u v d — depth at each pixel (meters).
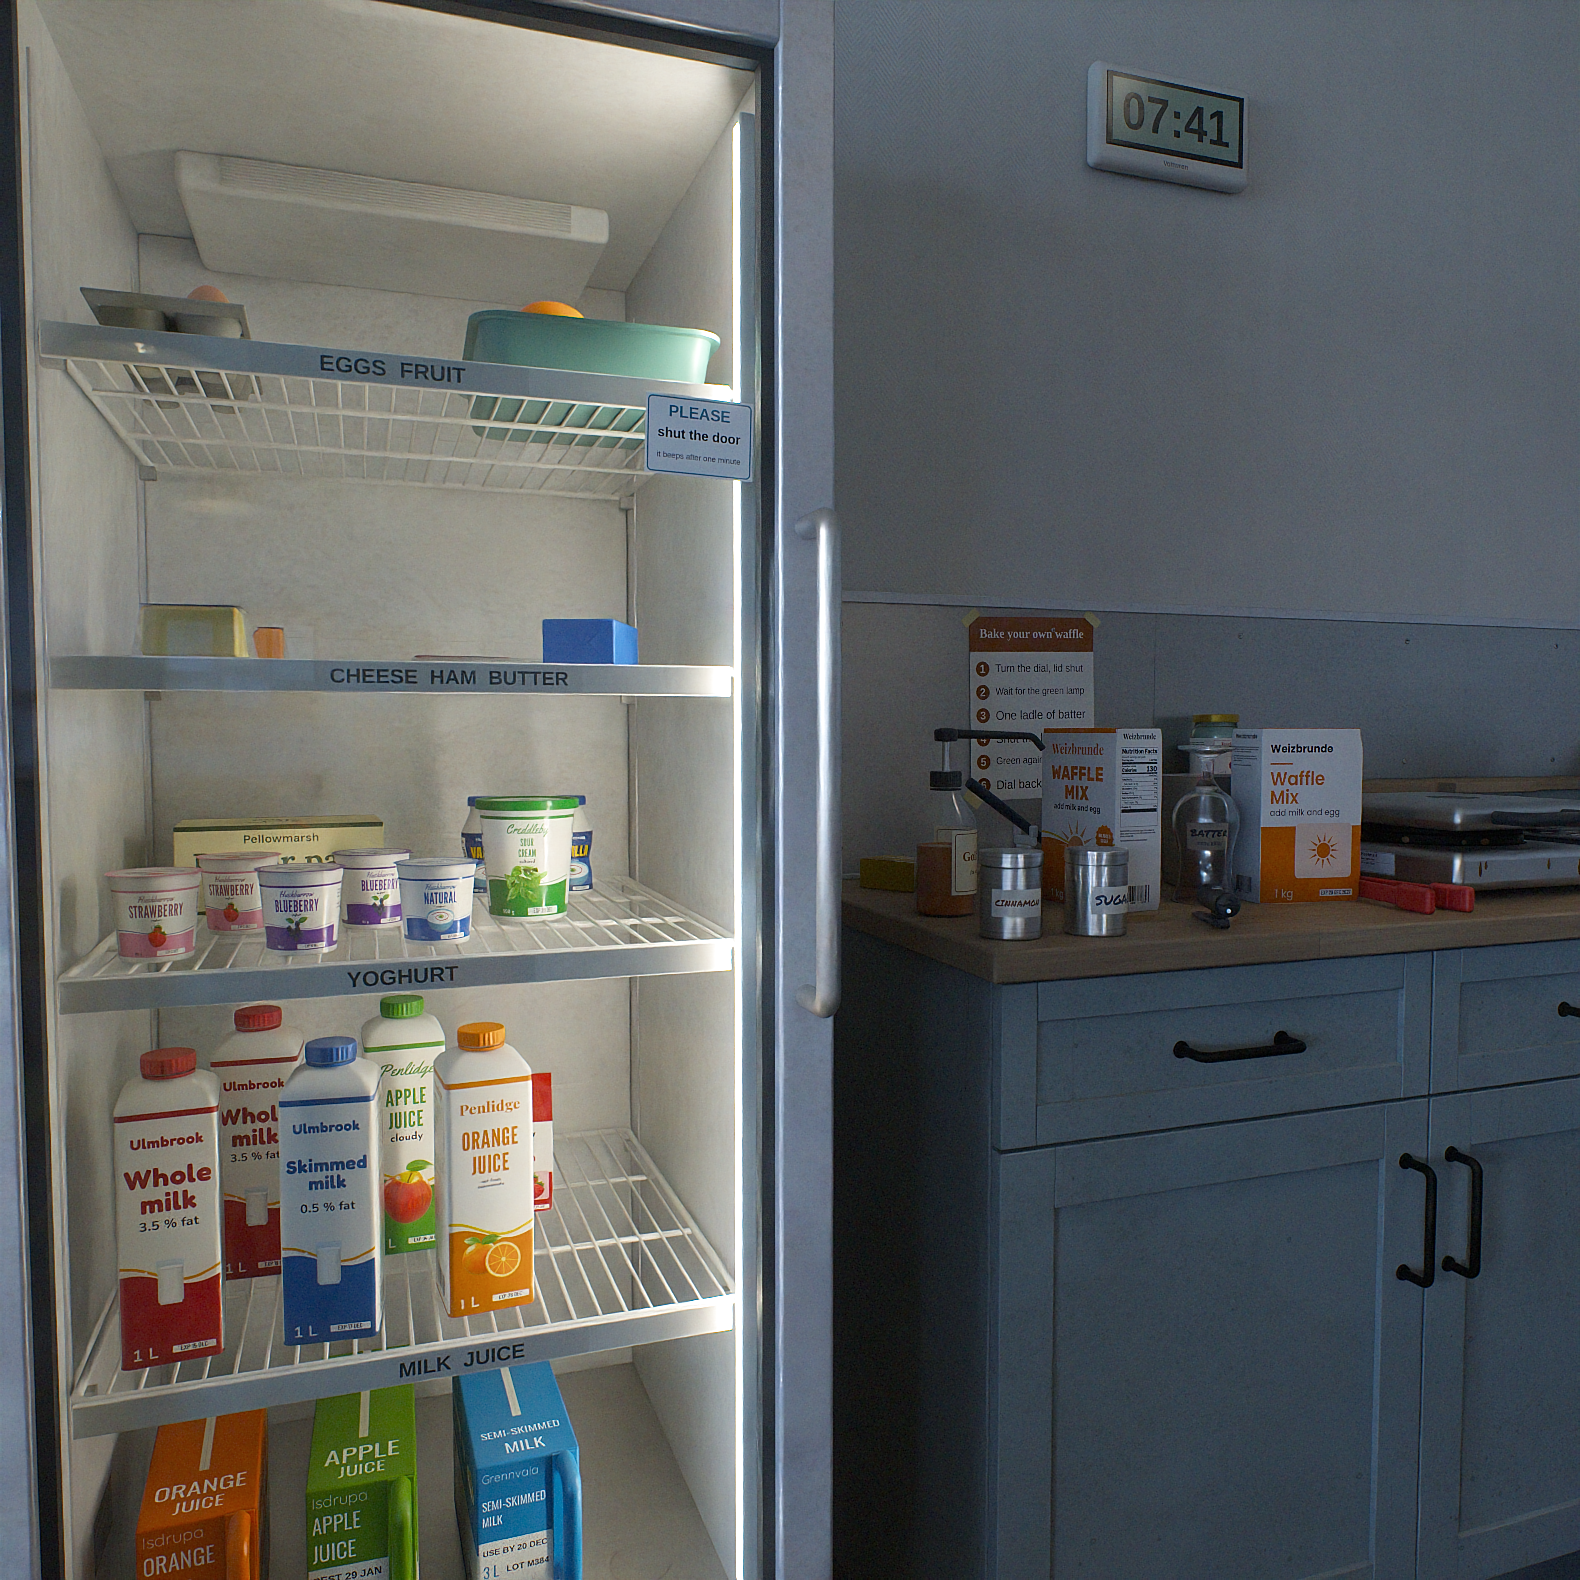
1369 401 2.015
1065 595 1.839
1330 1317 1.357
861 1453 1.546
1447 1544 1.422
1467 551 2.100
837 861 0.916
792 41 0.936
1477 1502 1.446
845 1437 1.597
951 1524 1.308
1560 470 2.164
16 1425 0.803
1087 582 1.851
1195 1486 1.305
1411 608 2.065
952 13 1.734
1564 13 2.118
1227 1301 1.308
